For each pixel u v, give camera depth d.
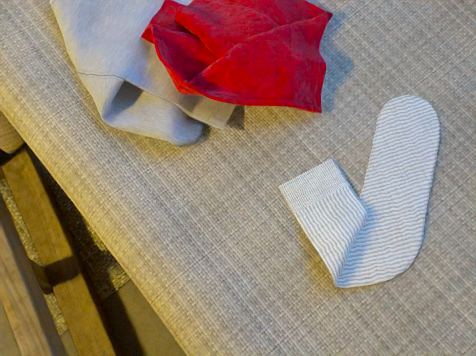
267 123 0.681
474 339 0.602
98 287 1.158
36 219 1.138
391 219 0.641
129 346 1.129
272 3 0.700
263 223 0.643
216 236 0.638
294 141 0.674
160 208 0.641
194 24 0.677
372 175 0.657
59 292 1.095
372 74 0.700
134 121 0.659
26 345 0.704
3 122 0.982
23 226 1.196
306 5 0.722
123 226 0.634
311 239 0.625
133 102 0.677
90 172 0.651
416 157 0.663
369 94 0.691
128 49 0.678
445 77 0.697
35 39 0.710
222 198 0.652
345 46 0.711
